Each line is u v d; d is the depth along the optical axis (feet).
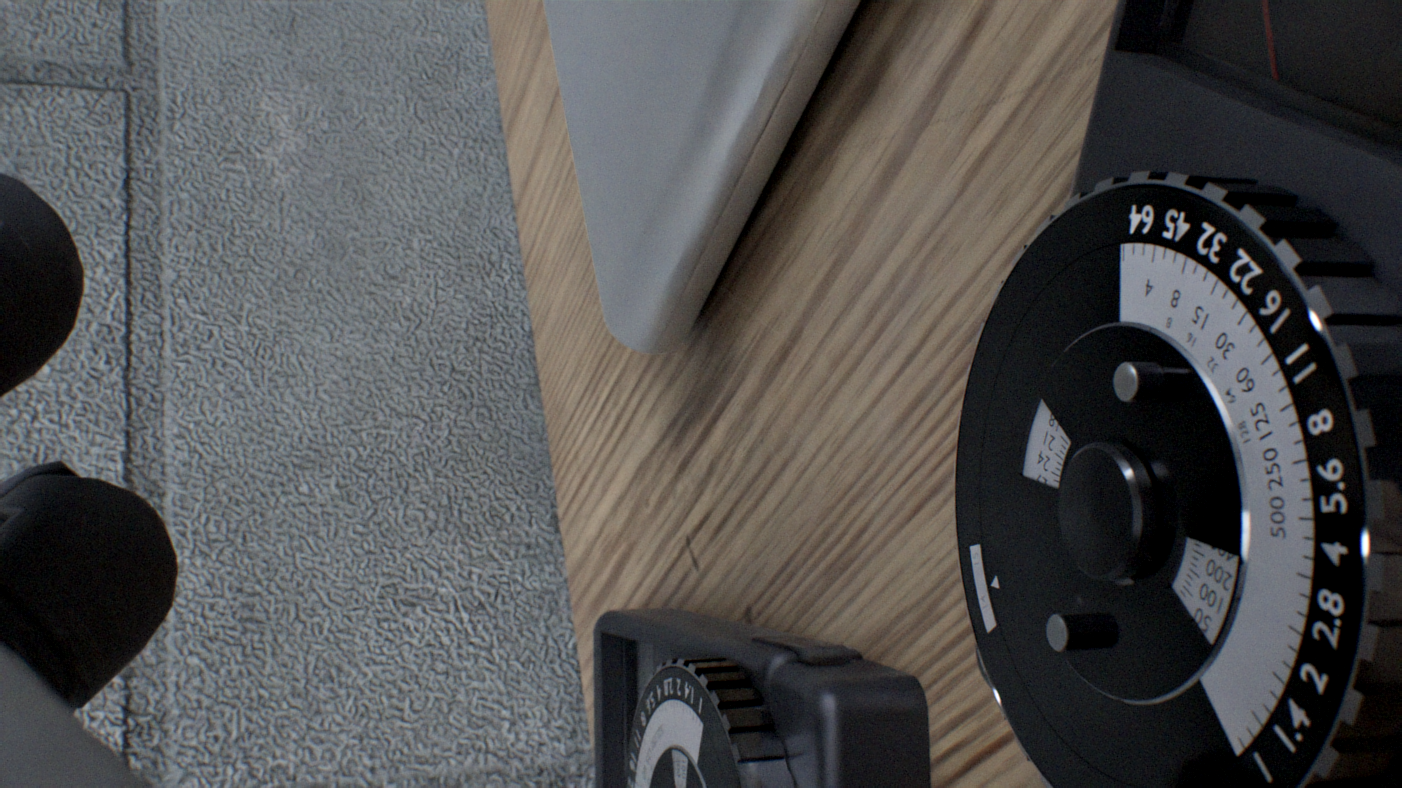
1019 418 0.509
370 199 1.455
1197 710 0.427
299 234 1.411
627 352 1.135
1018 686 0.508
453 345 1.403
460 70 1.569
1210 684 0.422
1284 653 0.397
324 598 1.246
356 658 1.230
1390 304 0.393
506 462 1.360
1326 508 0.384
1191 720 0.429
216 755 1.161
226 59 1.484
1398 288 0.397
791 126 0.833
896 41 0.757
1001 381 0.519
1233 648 0.414
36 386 1.262
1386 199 0.401
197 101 1.450
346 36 1.545
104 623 0.576
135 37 1.464
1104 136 0.511
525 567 1.315
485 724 1.236
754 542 0.912
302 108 1.483
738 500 0.935
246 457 1.286
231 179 1.418
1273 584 0.400
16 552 0.566
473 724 1.232
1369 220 0.406
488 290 1.445
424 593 1.275
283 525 1.267
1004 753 0.661
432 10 1.598
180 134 1.426
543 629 1.292
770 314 0.894
